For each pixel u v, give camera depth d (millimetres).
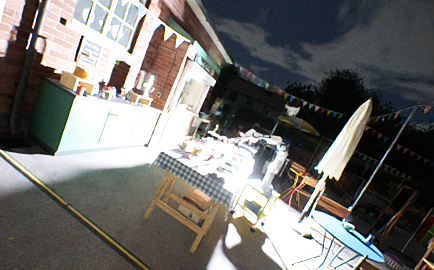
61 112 2115
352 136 2905
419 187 11257
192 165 1748
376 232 4185
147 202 2155
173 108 3722
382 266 3325
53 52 2182
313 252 2733
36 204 1523
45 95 2184
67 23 2135
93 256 1337
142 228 1768
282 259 2258
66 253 1278
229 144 3153
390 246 4447
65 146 2211
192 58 3669
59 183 1842
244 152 3112
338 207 2580
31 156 2029
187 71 3561
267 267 2014
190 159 1857
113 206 1869
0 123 2051
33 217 1412
